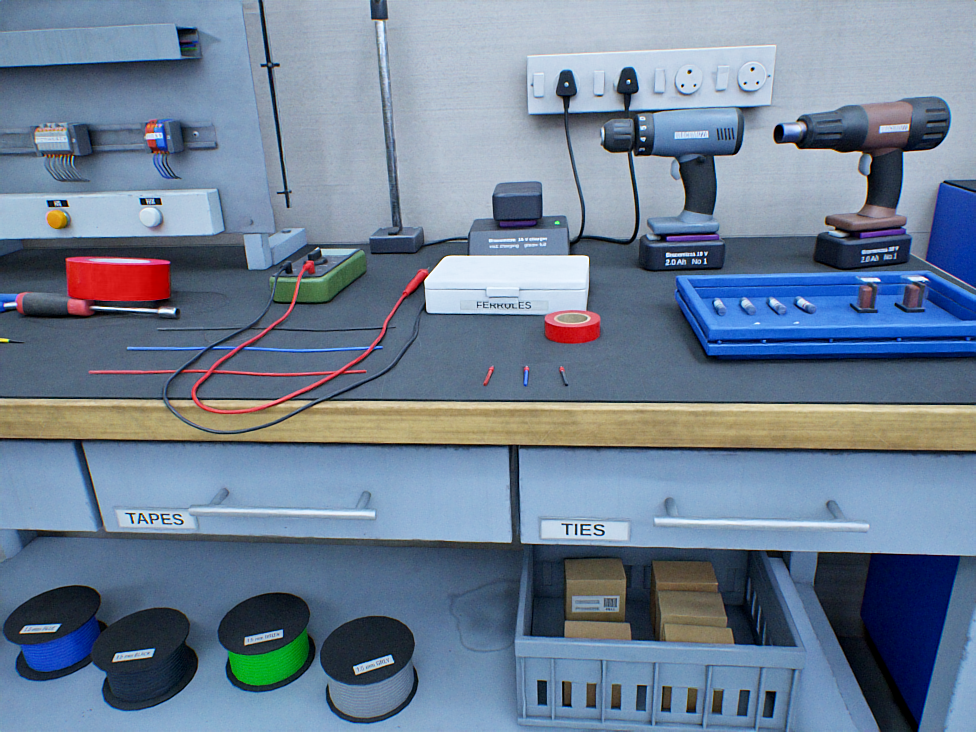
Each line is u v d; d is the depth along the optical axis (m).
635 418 0.668
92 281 0.957
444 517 0.800
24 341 0.897
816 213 1.260
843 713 1.119
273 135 1.303
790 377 0.707
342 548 1.560
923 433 0.646
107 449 0.812
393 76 1.246
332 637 1.199
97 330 0.926
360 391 0.715
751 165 1.242
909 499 0.737
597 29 1.188
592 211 1.297
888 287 0.889
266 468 0.800
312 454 0.787
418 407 0.687
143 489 0.827
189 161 1.129
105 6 1.057
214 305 1.010
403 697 1.163
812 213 1.261
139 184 1.150
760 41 1.171
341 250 1.120
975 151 1.199
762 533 0.768
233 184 1.135
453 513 0.797
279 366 0.786
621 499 0.770
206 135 1.110
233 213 1.153
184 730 1.137
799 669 1.030
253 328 0.905
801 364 0.735
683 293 0.864
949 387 0.672
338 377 0.751
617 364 0.754
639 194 1.278
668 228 1.063
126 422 0.725
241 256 1.284
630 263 1.134
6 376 0.790
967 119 1.183
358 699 1.128
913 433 0.647
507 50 1.214
